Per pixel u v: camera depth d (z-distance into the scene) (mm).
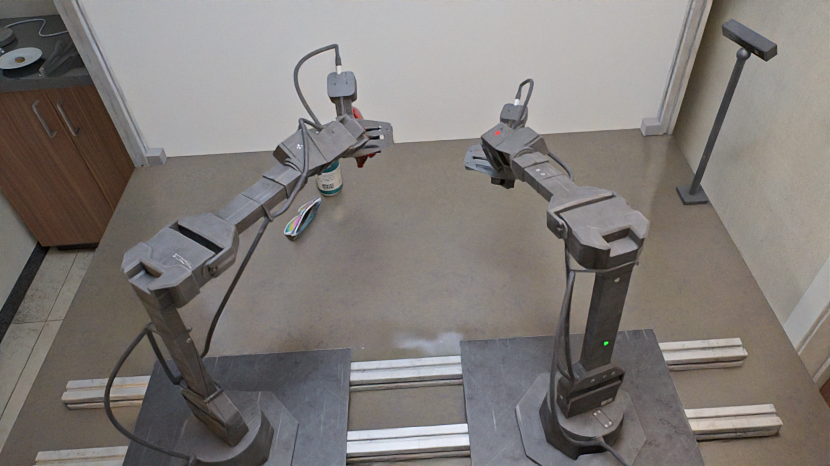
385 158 1648
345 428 1039
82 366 1205
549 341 1150
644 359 1114
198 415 942
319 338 1232
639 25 1481
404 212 1491
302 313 1279
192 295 727
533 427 1018
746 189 1587
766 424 1022
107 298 1330
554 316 1248
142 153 1630
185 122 1613
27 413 1135
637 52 1533
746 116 1560
